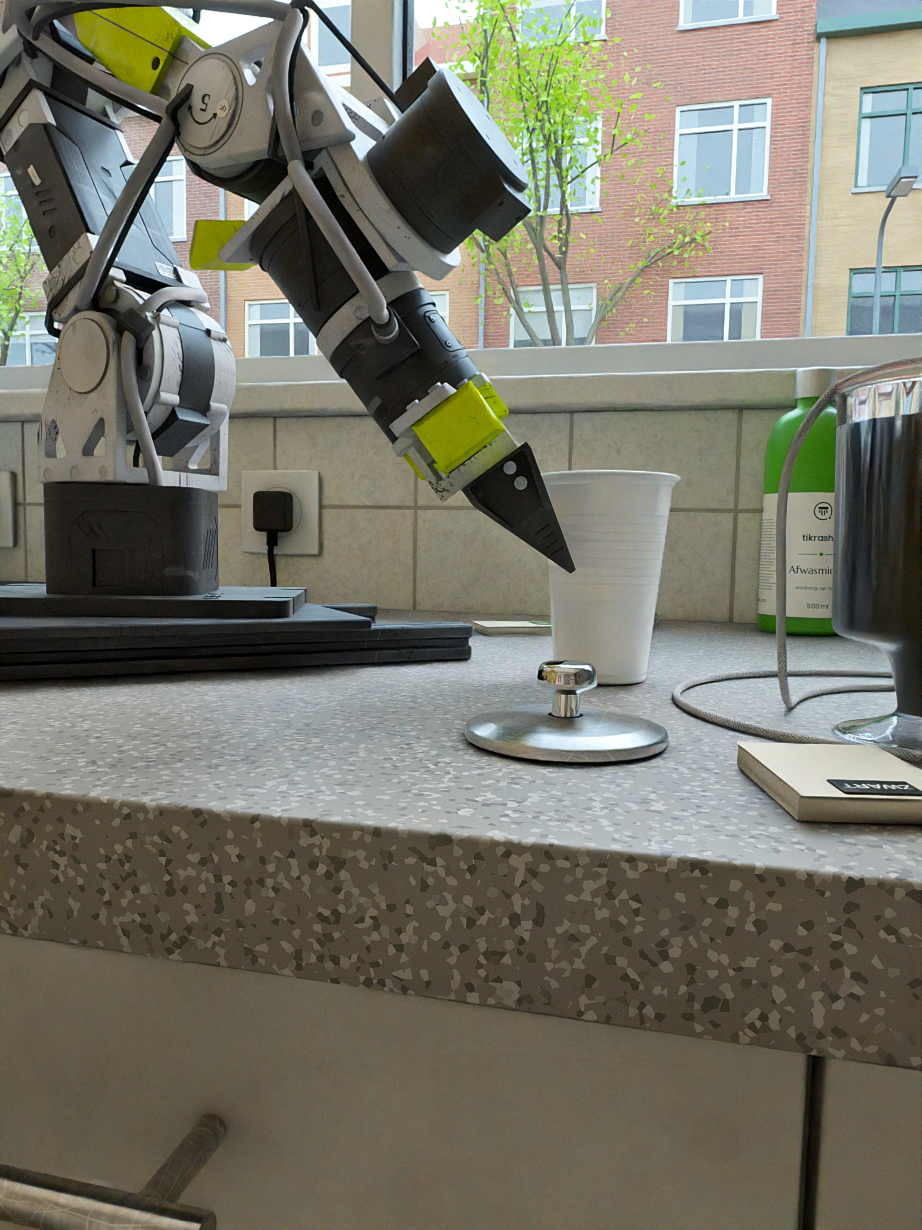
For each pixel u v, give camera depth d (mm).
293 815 203
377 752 266
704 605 776
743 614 769
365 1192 250
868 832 199
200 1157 246
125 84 391
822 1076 218
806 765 231
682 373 741
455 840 192
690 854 182
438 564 832
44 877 219
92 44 422
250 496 861
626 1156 230
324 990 248
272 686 382
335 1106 250
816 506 643
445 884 194
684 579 778
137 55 408
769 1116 220
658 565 404
